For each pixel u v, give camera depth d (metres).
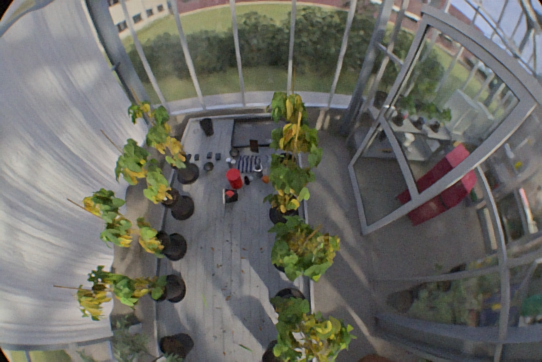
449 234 1.890
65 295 0.506
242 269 1.124
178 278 1.060
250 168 1.482
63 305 0.437
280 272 1.120
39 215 0.457
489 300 0.716
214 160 1.542
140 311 1.422
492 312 0.557
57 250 0.569
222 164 1.525
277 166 0.735
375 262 1.802
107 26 0.805
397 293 1.455
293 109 0.751
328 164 2.442
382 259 1.814
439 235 1.899
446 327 0.593
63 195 0.734
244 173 1.482
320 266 0.411
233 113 2.398
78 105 0.764
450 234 1.888
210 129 1.607
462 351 0.329
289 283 1.085
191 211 1.310
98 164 1.163
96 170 1.136
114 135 1.352
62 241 0.629
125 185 1.576
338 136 2.703
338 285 1.700
